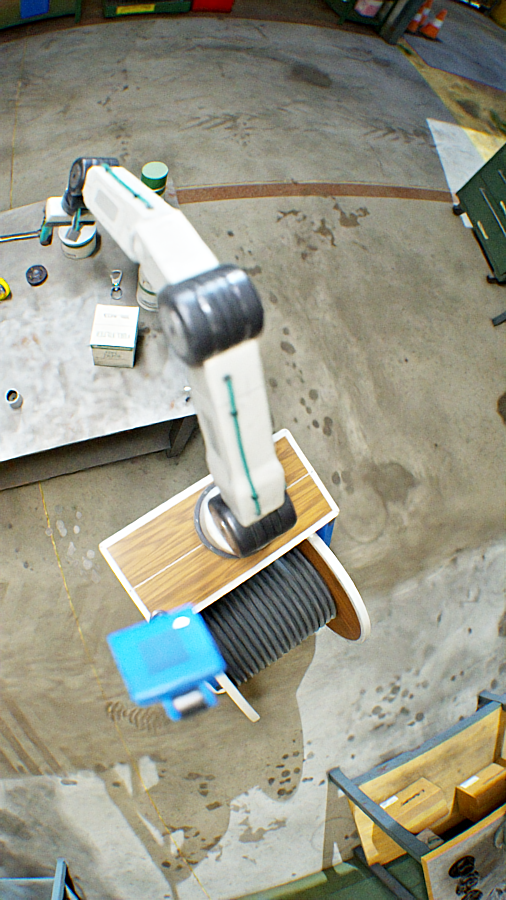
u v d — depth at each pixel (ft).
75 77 7.024
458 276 8.281
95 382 3.491
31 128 6.572
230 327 1.842
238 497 2.483
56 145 6.642
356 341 7.351
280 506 2.849
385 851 5.321
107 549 3.314
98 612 5.684
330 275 7.466
